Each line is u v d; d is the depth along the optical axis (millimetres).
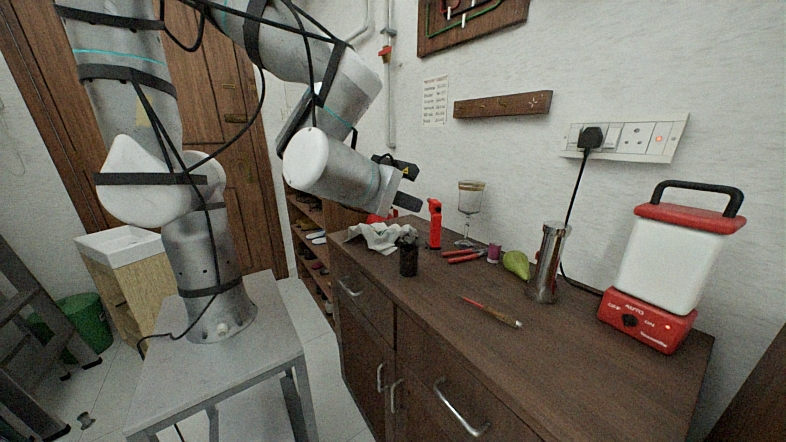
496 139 741
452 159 895
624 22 478
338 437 1019
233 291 595
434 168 978
